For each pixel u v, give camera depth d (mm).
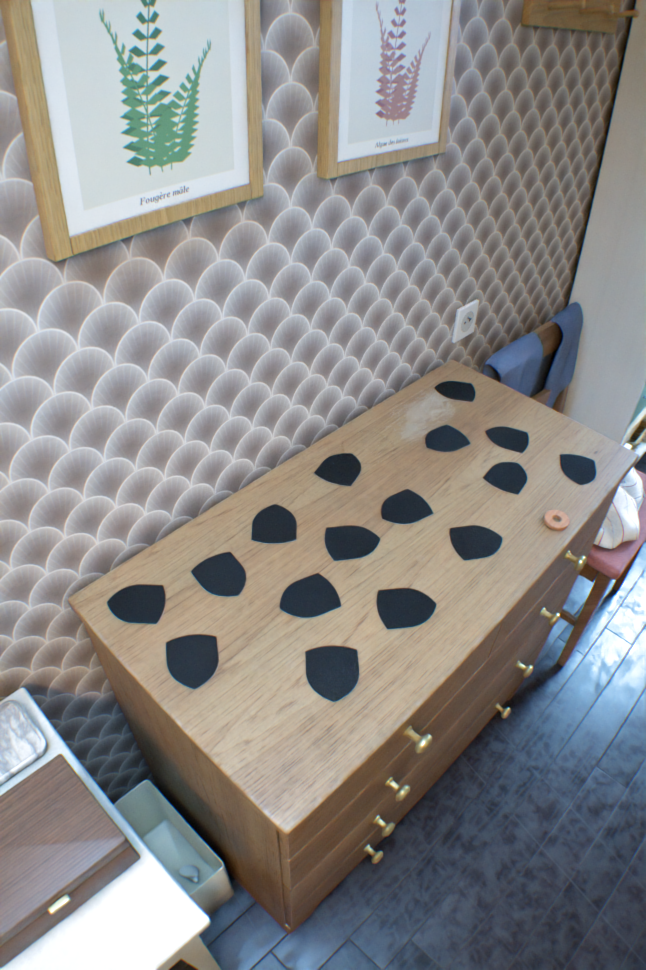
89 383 771
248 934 1257
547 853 1384
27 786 713
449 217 1156
